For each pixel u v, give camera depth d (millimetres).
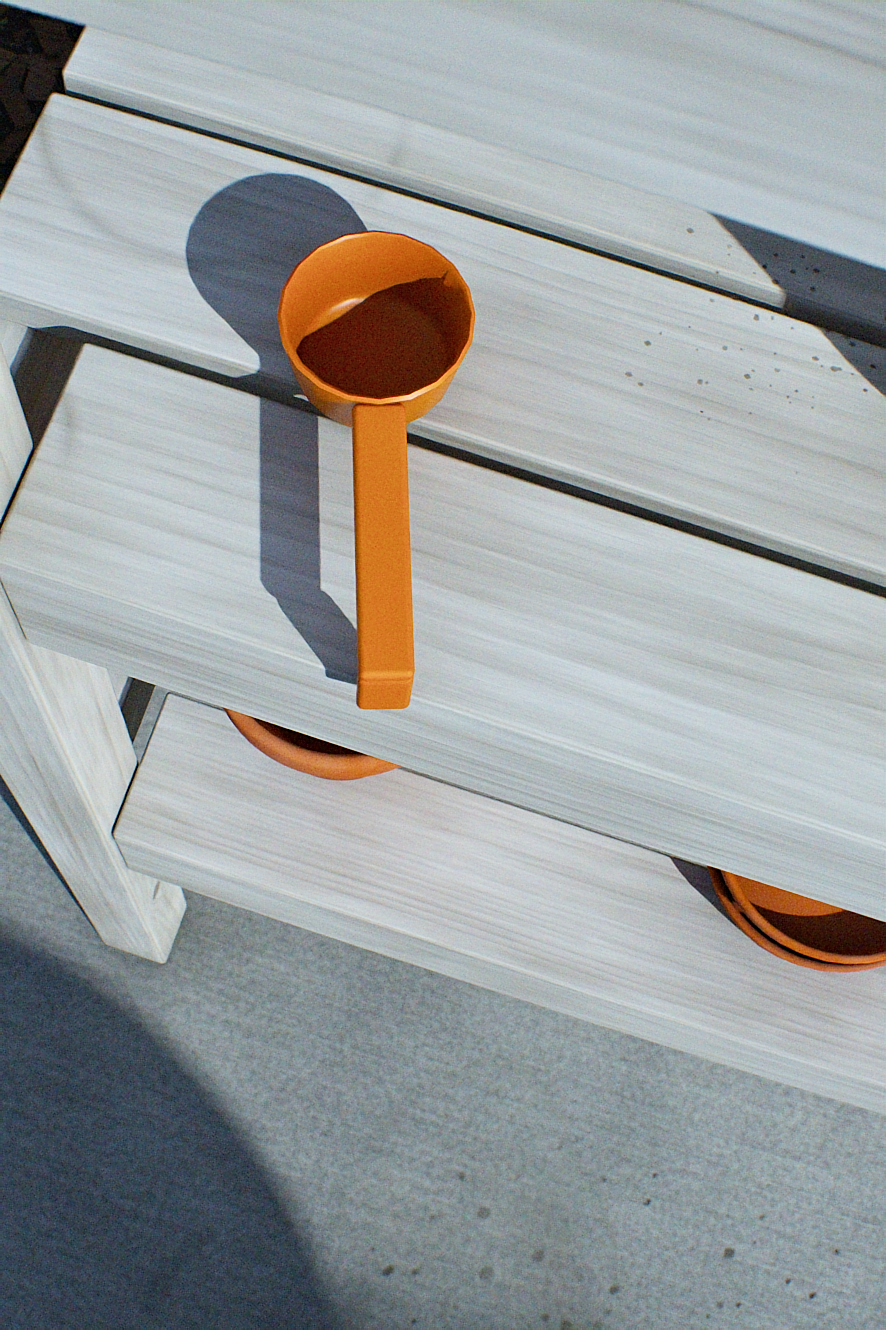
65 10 260
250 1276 1066
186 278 531
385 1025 1117
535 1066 1115
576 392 528
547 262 541
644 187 258
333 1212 1080
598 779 517
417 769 564
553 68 239
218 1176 1083
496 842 819
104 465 512
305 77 258
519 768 531
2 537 503
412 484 516
